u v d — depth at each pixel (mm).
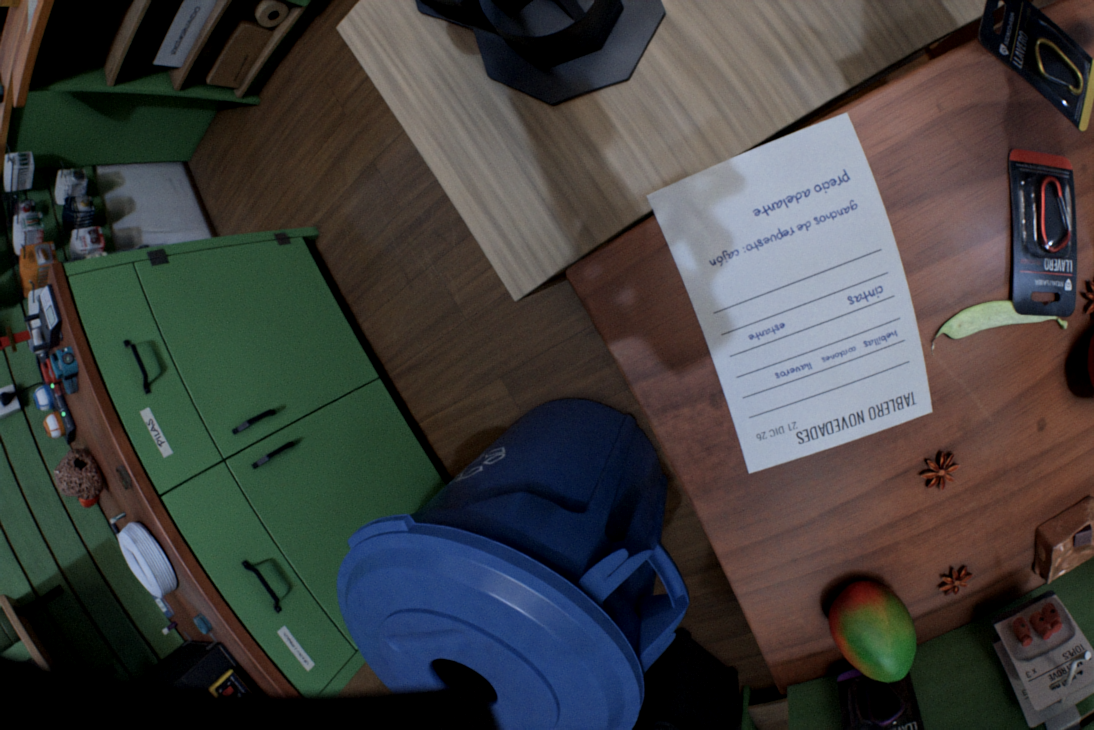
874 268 236
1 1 448
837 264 245
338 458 1130
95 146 1106
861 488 278
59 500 821
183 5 798
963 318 212
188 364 877
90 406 695
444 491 858
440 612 620
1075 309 169
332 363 1247
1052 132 144
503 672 603
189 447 810
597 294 315
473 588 576
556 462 884
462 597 591
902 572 278
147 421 749
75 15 715
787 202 247
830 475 286
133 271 820
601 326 321
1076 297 167
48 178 1003
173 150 1453
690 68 372
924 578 271
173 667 742
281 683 733
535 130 451
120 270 791
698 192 267
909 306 232
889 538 277
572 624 560
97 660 725
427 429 1481
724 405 304
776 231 255
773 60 338
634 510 882
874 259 234
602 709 570
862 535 286
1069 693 112
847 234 237
